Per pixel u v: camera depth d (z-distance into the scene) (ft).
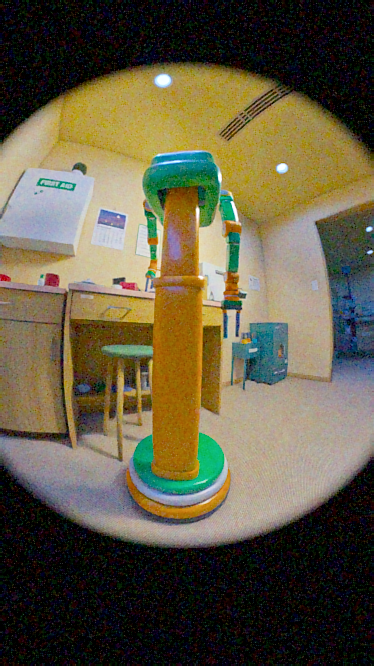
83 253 3.503
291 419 2.859
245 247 7.060
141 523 0.785
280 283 6.968
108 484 1.306
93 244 3.648
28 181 2.214
